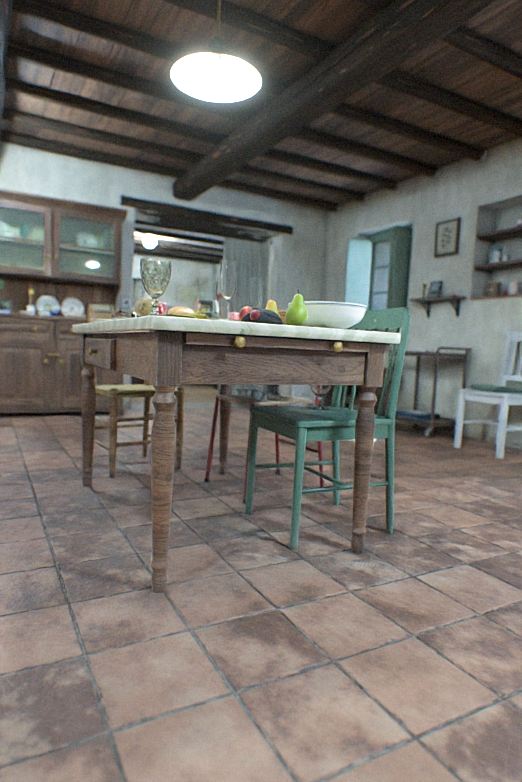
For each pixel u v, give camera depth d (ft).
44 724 3.013
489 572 5.432
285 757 2.850
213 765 2.771
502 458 11.658
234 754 2.852
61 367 14.737
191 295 29.793
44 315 14.348
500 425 11.627
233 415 16.969
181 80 6.597
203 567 5.242
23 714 3.085
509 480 9.598
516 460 11.533
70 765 2.731
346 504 7.626
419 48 8.203
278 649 3.868
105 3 8.608
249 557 5.539
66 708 3.152
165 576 4.671
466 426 14.605
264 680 3.505
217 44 6.239
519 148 13.123
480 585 5.110
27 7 8.514
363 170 15.945
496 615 4.529
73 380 14.936
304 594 4.757
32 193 15.312
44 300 15.668
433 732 3.091
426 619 4.408
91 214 15.269
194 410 17.827
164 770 2.724
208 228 19.078
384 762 2.844
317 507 7.415
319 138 13.300
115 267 15.760
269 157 14.574
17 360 14.171
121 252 15.864
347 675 3.613
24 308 15.464
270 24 8.832
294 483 5.776
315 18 8.760
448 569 5.464
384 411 16.800
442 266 15.349
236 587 4.835
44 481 8.134
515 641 4.125
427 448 12.544
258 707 3.236
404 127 12.563
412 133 12.718
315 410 6.790
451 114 12.022
